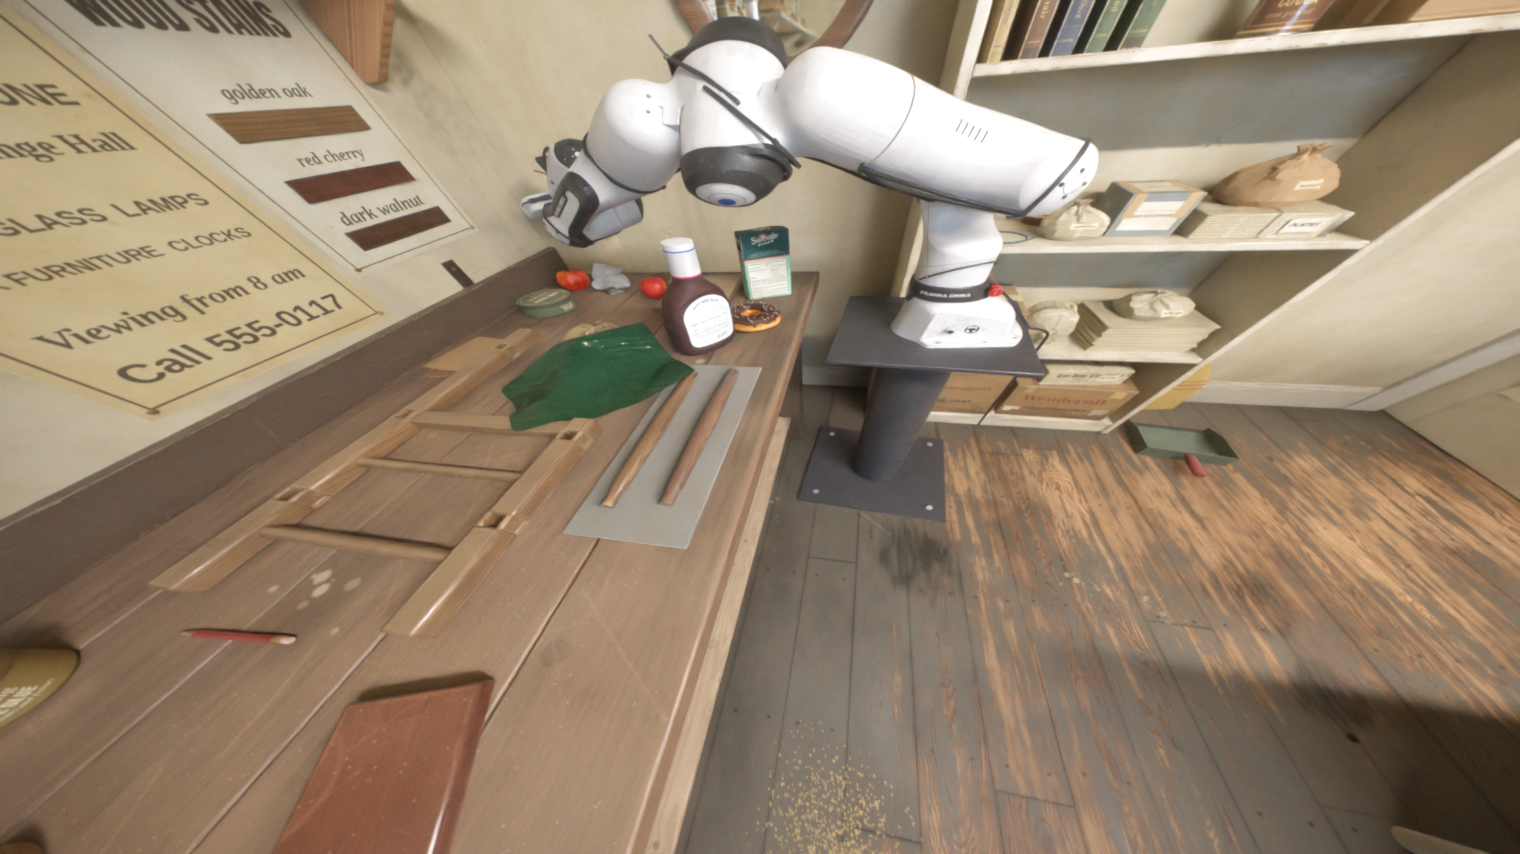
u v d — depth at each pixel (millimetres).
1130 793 733
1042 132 415
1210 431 1385
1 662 301
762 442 487
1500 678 824
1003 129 412
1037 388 1305
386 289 655
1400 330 1154
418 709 277
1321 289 1079
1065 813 719
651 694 288
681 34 799
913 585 1062
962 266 585
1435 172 679
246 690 309
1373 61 698
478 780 257
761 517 1070
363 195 605
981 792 748
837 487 1325
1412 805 697
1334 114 766
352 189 588
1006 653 923
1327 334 1201
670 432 506
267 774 267
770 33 380
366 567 388
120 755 281
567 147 616
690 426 513
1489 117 627
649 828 254
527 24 820
